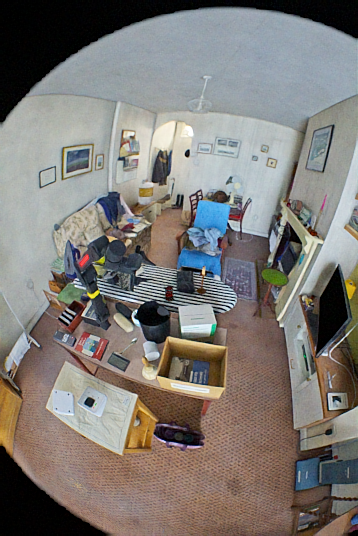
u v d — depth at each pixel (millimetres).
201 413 1096
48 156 847
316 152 1555
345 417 749
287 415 1258
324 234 1414
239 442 1036
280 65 574
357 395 927
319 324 1355
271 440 1061
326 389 981
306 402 1110
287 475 774
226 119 2604
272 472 810
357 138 794
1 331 645
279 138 2773
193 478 723
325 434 804
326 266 1550
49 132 631
